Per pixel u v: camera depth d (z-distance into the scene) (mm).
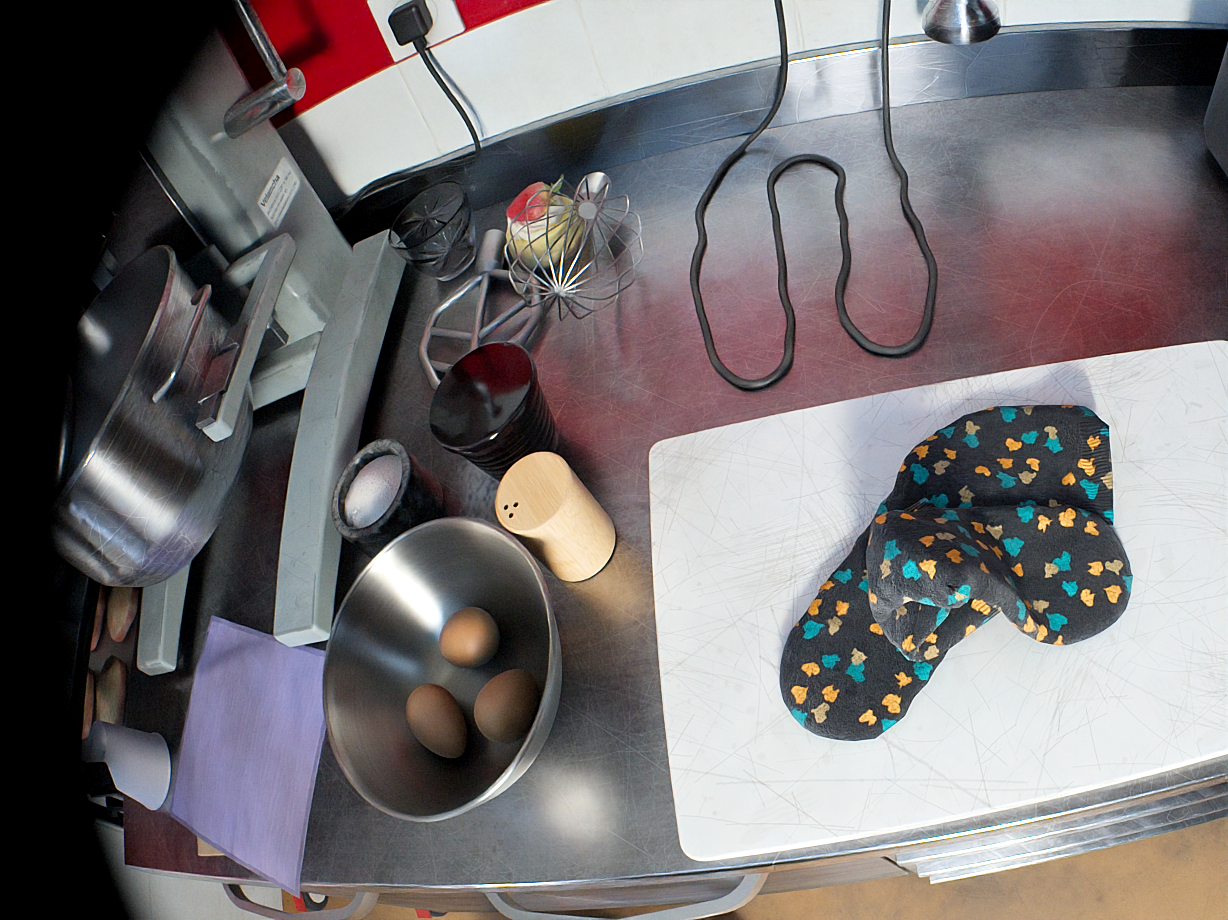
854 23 681
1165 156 736
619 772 497
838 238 685
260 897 1036
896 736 495
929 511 517
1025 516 535
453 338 645
